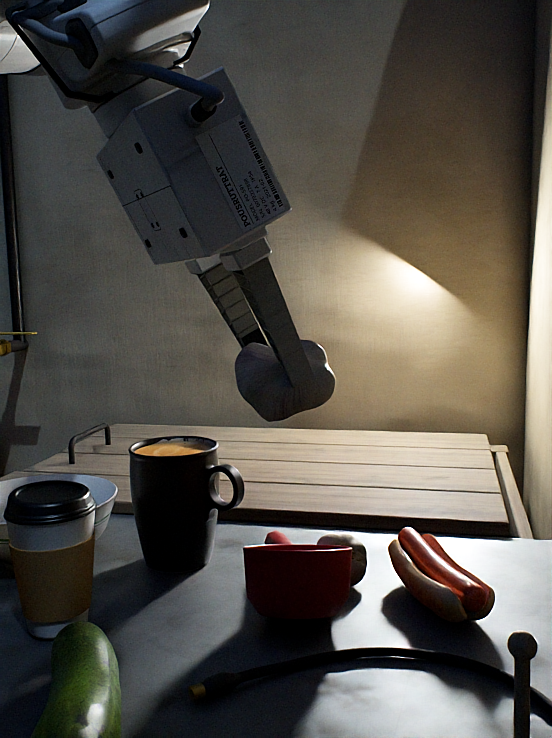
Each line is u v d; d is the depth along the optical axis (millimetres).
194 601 591
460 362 1152
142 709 446
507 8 1067
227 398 1252
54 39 373
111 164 469
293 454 1009
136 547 712
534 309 1035
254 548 577
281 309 439
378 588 608
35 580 517
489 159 1101
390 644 516
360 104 1134
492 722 425
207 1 365
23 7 396
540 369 964
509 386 1140
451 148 1111
